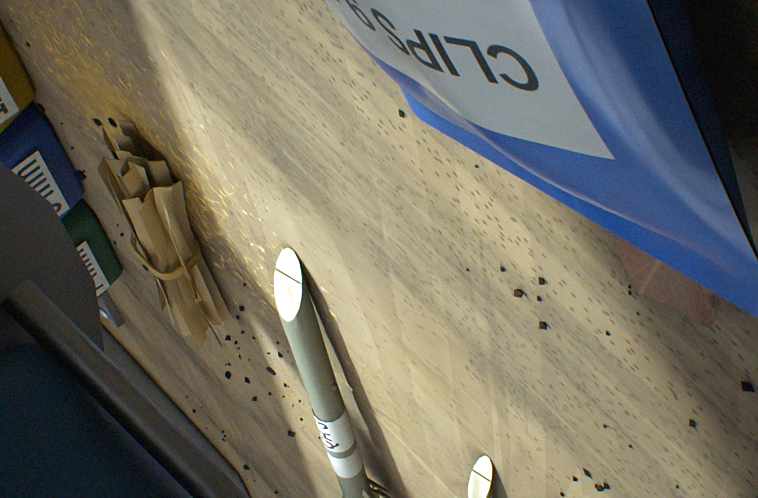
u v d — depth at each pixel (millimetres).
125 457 102
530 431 478
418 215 420
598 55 218
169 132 593
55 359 103
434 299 463
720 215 235
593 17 214
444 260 429
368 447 712
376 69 369
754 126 250
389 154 404
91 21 569
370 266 495
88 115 700
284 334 687
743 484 364
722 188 232
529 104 232
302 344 596
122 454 102
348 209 470
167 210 647
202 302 726
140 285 944
